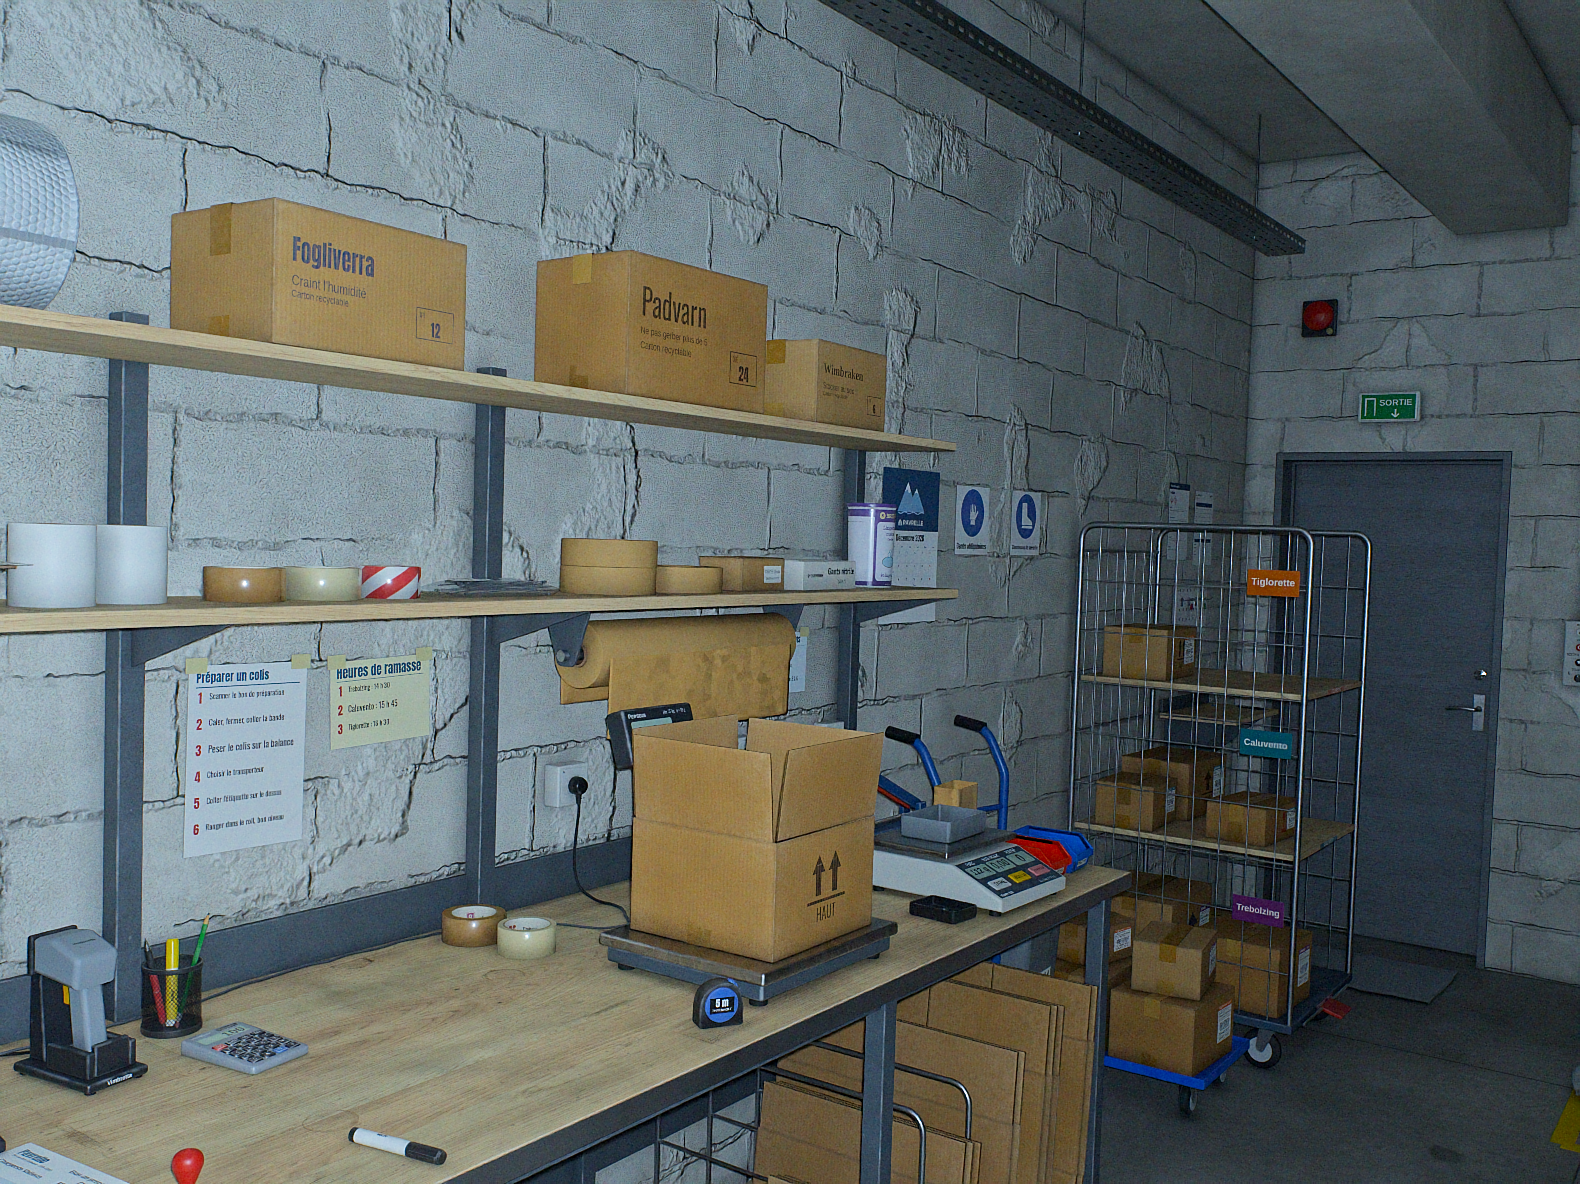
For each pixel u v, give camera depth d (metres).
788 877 2.278
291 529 2.321
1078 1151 3.216
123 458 2.034
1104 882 3.126
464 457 2.610
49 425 1.995
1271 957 4.458
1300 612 6.213
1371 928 6.062
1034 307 4.457
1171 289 5.380
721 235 3.182
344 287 2.030
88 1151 1.652
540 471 2.768
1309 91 3.955
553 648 2.593
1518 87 4.475
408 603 2.120
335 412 2.379
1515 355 5.563
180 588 2.168
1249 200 6.046
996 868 2.924
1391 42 3.554
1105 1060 4.150
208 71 2.162
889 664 3.860
